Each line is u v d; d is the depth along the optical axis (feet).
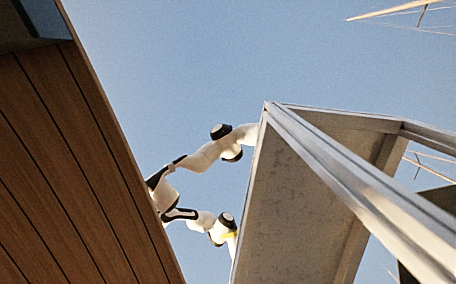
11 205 2.348
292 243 2.703
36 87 2.034
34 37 1.557
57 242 2.520
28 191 2.317
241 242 2.496
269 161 2.209
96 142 2.219
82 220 2.466
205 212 5.155
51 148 2.204
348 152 1.142
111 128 2.188
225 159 4.326
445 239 0.631
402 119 2.205
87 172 2.306
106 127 2.182
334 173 1.090
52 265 2.600
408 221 0.712
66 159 2.248
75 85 2.049
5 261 2.531
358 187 0.905
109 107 2.166
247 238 2.473
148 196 2.476
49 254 2.555
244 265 2.583
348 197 0.952
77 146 2.217
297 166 2.393
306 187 2.482
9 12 1.505
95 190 2.373
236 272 2.603
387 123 2.183
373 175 0.952
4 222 2.396
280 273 2.827
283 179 2.429
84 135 2.190
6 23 1.520
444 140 1.862
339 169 1.020
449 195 6.093
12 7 1.498
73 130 2.168
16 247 2.493
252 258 2.724
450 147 1.827
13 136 2.146
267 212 2.543
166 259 2.719
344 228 2.690
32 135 2.155
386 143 2.339
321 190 2.508
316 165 1.197
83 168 2.290
